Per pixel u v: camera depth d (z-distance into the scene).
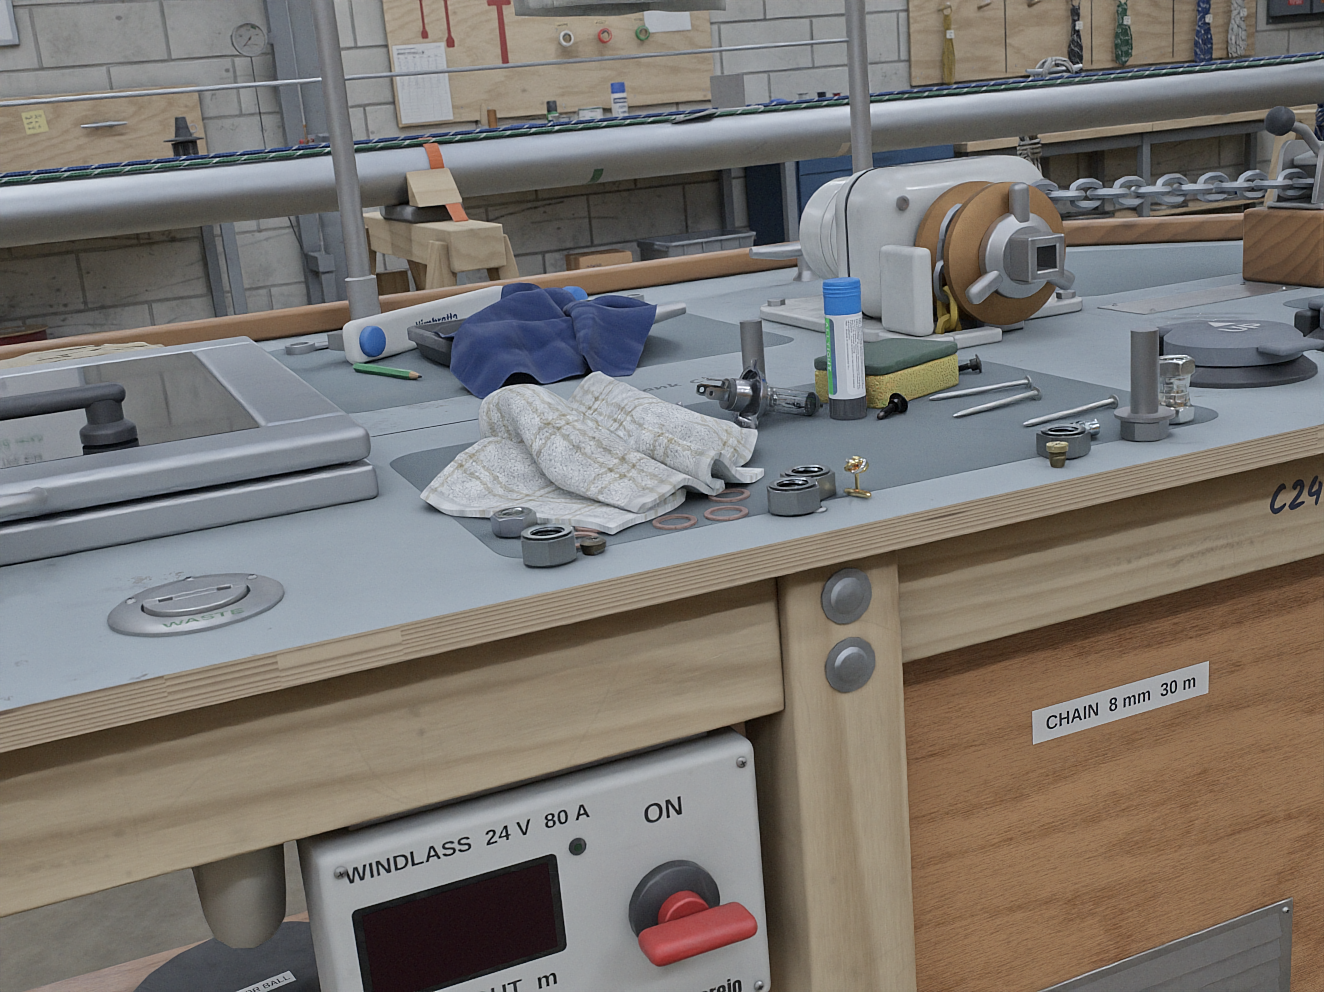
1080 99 3.148
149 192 2.443
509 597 0.691
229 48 5.510
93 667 0.647
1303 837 1.095
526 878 0.756
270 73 5.587
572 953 0.778
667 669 0.764
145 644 0.671
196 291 5.648
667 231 6.377
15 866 0.651
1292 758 1.072
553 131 2.731
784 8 6.375
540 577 0.717
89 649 0.670
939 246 1.243
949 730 0.938
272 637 0.665
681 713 0.773
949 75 6.681
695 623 0.765
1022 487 0.798
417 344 1.397
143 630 0.681
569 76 6.036
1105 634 0.974
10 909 0.655
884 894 0.842
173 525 0.848
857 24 1.757
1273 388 0.976
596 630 0.743
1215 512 0.923
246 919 0.773
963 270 1.210
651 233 6.349
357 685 0.698
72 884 0.663
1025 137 3.346
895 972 0.858
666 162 2.809
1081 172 7.186
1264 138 7.602
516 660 0.728
